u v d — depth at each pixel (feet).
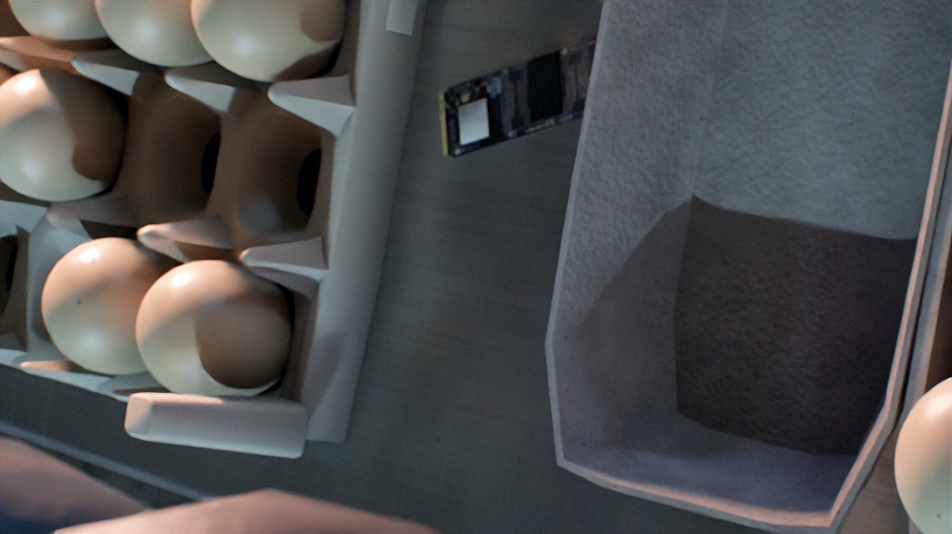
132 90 2.956
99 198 3.012
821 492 2.268
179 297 2.708
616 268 2.389
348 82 2.737
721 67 2.407
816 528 2.206
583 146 2.358
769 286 2.365
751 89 2.388
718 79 2.408
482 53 2.713
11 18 3.187
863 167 2.321
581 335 2.373
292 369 2.759
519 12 2.682
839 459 2.314
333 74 2.758
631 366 2.402
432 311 2.729
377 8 2.728
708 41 2.410
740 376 2.376
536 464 2.609
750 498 2.266
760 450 2.355
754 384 2.367
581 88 2.609
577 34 2.624
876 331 2.304
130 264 2.834
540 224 2.635
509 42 2.688
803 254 2.348
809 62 2.357
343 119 2.735
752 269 2.376
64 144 2.929
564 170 2.619
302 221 2.839
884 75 2.316
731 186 2.393
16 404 3.205
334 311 2.750
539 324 2.623
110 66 2.917
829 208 2.337
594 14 2.611
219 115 2.893
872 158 2.317
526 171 2.655
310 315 2.747
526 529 2.610
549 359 2.363
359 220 2.753
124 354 2.837
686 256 2.414
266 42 2.698
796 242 2.353
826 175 2.341
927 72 2.293
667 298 2.419
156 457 3.013
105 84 3.023
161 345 2.708
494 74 2.693
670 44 2.391
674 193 2.416
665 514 2.490
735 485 2.295
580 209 2.360
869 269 2.312
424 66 2.770
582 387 2.365
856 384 2.312
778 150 2.369
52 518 0.220
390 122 2.763
